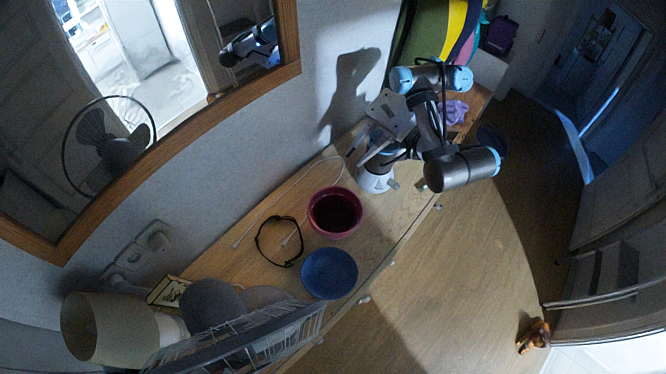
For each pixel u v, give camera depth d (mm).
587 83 2370
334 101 736
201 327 270
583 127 2203
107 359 214
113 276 383
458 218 1639
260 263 647
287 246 676
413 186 789
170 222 492
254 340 194
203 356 165
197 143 437
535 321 1176
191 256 632
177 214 499
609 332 580
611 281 829
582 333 806
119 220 362
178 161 422
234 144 525
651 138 755
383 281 1411
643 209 694
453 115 1463
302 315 250
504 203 1705
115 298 313
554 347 1001
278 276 629
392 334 1232
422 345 1184
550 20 1613
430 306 1316
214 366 288
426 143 450
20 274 161
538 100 2596
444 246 1528
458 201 1714
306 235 696
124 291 451
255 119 528
